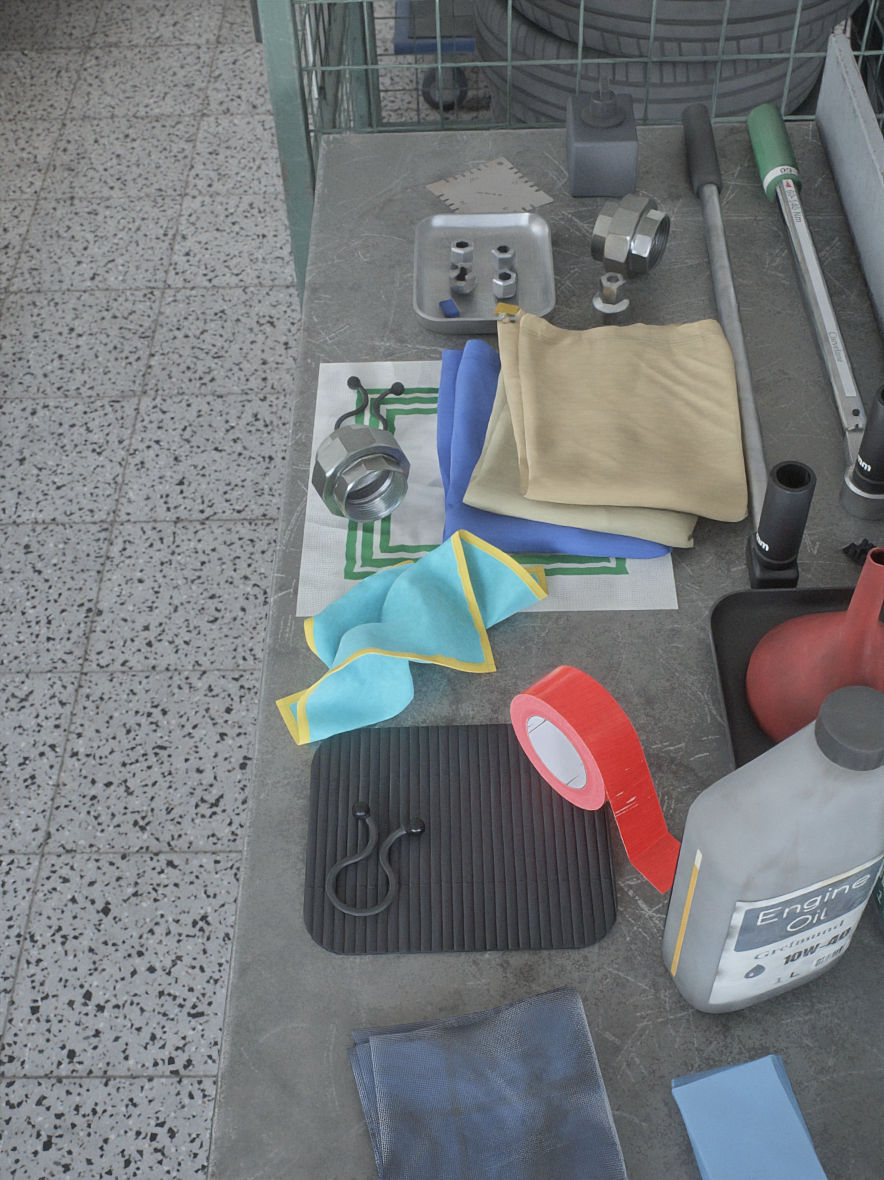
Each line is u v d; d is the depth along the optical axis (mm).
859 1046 761
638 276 1203
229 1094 756
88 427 2362
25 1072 1644
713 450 1033
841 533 1003
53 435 2352
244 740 1938
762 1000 772
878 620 855
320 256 1236
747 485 1018
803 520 916
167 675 2016
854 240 1211
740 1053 761
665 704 912
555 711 808
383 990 791
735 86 2070
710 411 1055
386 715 908
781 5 1927
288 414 2366
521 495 996
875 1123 734
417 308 1150
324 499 995
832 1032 766
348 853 846
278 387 2411
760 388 1105
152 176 2841
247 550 2168
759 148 1280
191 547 2176
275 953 808
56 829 1856
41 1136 1595
